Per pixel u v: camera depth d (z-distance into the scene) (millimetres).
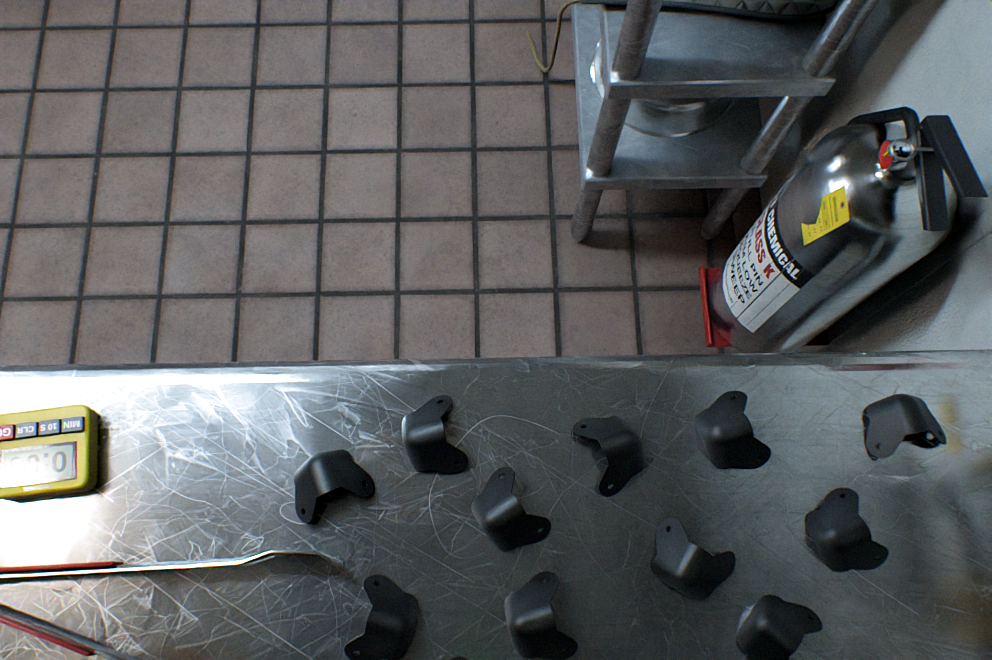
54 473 651
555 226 1728
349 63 1843
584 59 1494
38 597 644
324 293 1688
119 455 675
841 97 1223
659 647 630
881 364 694
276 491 666
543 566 648
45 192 1755
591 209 1547
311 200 1747
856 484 665
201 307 1679
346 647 622
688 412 683
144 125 1801
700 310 1671
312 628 636
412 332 1661
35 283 1697
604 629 634
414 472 670
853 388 688
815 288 995
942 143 777
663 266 1698
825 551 637
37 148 1786
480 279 1693
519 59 1843
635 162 1433
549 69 1753
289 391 690
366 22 1876
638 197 1744
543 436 678
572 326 1662
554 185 1753
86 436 660
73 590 645
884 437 663
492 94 1818
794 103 1217
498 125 1795
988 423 678
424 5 1885
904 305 1054
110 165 1773
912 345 1036
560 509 661
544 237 1719
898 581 643
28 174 1768
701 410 683
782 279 1027
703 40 1171
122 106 1815
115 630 637
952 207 884
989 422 679
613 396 687
